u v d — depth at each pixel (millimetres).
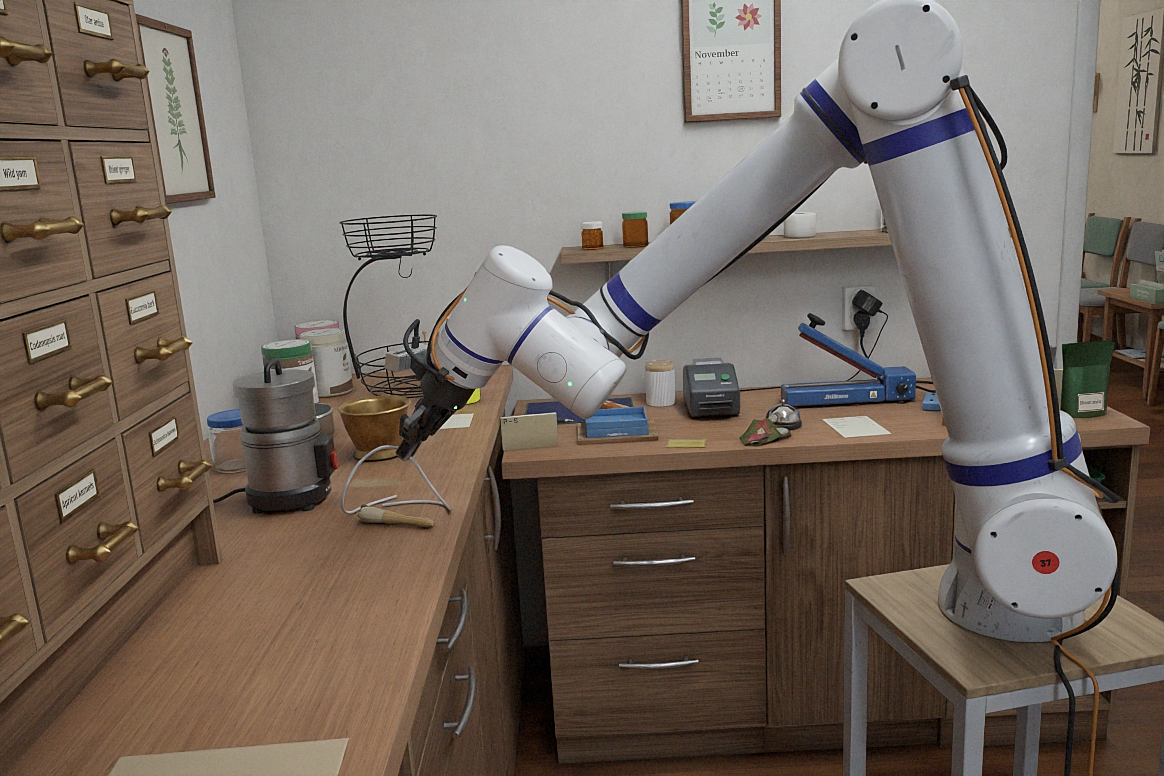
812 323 2306
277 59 2365
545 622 2738
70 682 1017
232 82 2308
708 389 2269
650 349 2547
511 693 2329
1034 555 1136
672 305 1399
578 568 2142
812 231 2359
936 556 2139
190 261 2004
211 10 2199
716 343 2544
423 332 2475
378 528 1451
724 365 2331
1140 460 4142
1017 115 2406
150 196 1203
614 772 2271
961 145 1081
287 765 887
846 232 2435
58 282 982
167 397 1223
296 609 1200
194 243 2030
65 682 1007
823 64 2374
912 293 1158
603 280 2501
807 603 2165
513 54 2365
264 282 2457
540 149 2420
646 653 2194
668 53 2366
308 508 1542
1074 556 1123
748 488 2098
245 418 1511
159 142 1859
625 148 2421
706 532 2122
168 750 922
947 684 1278
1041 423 1132
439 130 2408
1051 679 1254
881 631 1448
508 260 1294
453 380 1353
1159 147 5541
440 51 2362
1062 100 2398
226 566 1343
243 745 923
